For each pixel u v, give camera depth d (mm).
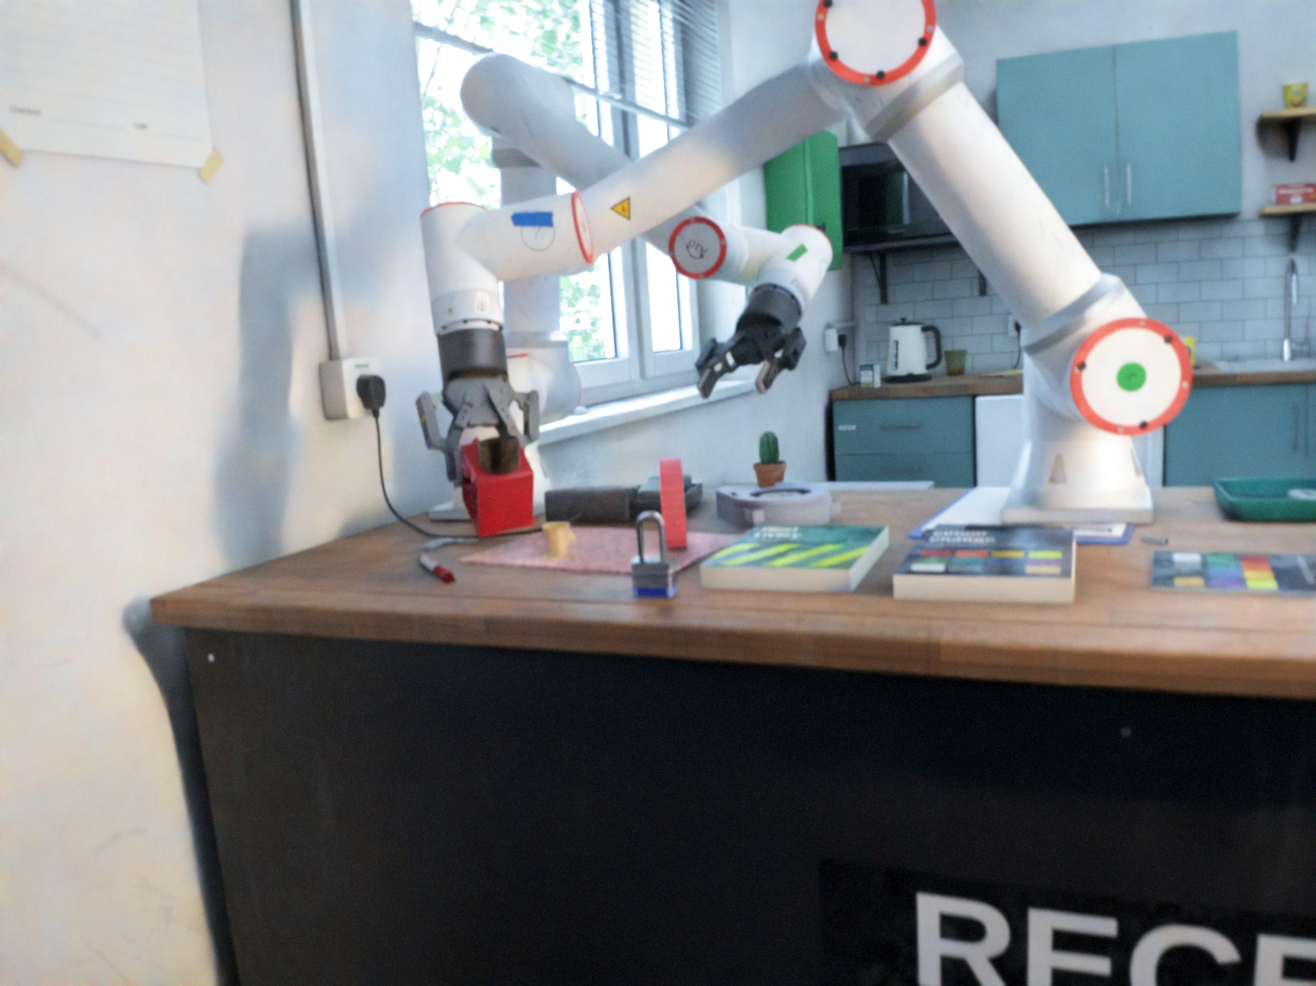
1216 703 798
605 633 959
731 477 3113
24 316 1107
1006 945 901
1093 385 1059
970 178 1054
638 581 1020
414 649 1107
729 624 916
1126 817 841
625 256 2771
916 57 1026
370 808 1173
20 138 1091
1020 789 873
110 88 1193
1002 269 1078
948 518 1283
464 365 1156
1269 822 797
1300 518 1140
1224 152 3532
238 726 1235
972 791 889
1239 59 3730
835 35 1032
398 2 1679
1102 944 867
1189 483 3529
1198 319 3946
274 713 1207
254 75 1402
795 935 984
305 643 1168
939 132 1050
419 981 1191
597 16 2658
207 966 1337
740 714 965
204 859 1335
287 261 1464
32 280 1115
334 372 1508
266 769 1229
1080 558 1058
